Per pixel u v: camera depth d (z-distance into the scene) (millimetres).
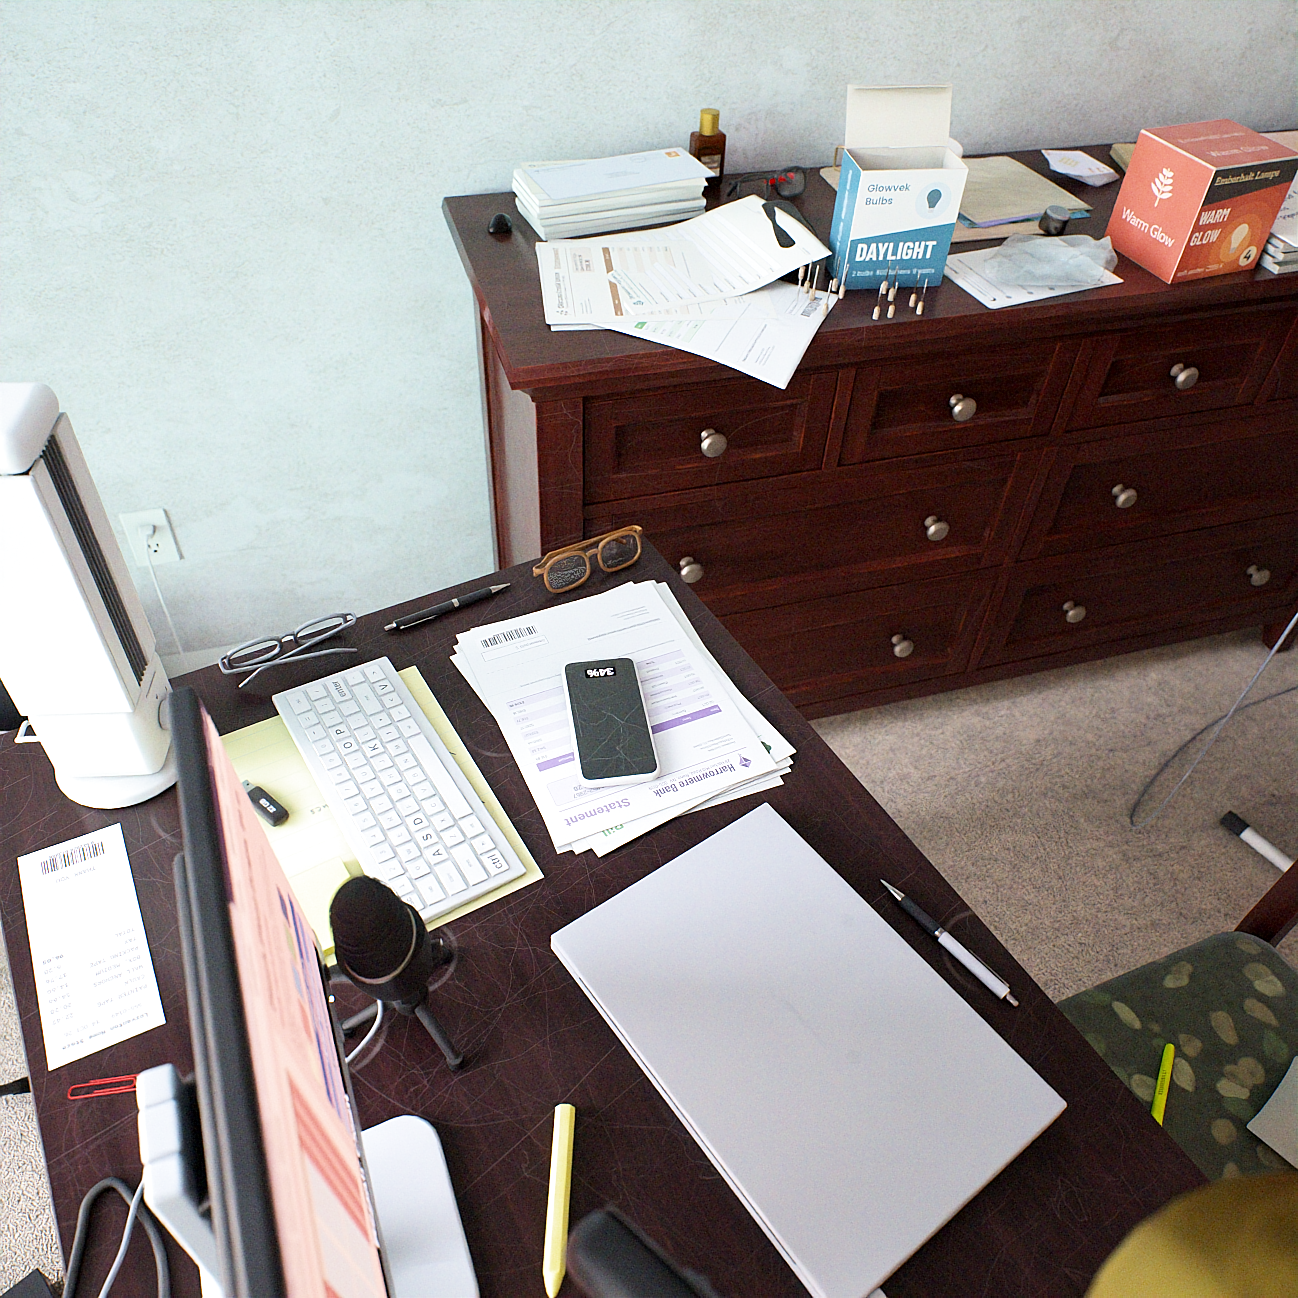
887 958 841
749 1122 748
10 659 826
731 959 835
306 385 1701
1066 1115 781
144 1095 514
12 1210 1390
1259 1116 1061
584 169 1491
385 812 932
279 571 1931
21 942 844
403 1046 797
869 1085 769
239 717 1015
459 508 1951
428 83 1452
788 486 1513
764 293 1363
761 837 917
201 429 1700
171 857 904
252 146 1442
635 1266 413
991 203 1583
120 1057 783
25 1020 799
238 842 539
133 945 845
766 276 1369
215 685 1042
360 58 1408
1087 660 2042
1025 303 1381
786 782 986
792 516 1570
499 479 1820
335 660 1072
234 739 994
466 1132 756
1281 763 2014
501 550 1935
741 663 1091
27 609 792
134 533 1786
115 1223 705
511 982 837
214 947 450
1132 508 1785
